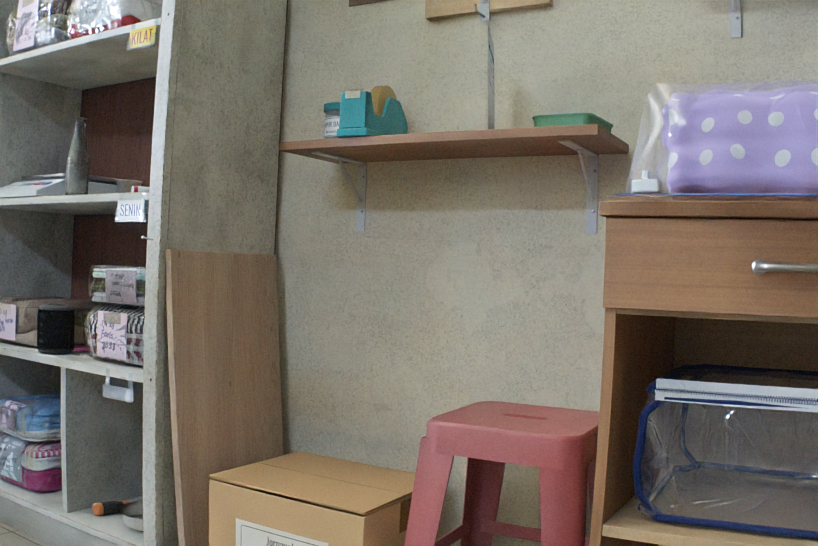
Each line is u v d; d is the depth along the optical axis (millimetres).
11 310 1902
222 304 1681
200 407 1604
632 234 1003
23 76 2078
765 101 938
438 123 1674
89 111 2249
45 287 2189
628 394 1108
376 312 1741
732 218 954
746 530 961
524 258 1567
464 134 1409
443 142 1443
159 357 1566
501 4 1579
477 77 1629
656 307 984
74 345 2006
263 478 1512
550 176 1542
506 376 1579
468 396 1621
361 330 1760
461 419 1301
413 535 1277
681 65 1410
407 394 1696
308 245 1841
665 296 978
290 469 1593
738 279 931
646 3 1445
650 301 988
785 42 1308
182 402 1561
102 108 2217
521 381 1562
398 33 1730
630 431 1131
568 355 1514
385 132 1596
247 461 1713
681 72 1410
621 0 1471
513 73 1587
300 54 1870
